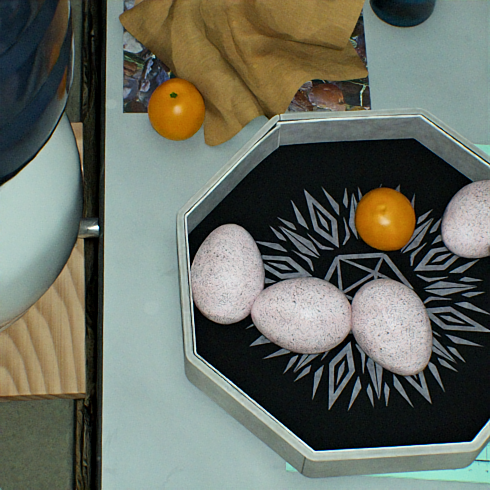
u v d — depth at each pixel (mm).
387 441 1123
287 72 1262
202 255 1134
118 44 1294
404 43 1306
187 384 1148
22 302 1234
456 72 1294
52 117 1217
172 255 1199
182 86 1216
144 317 1173
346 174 1231
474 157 1205
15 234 1172
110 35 1298
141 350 1159
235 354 1151
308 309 1108
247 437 1129
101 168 1236
